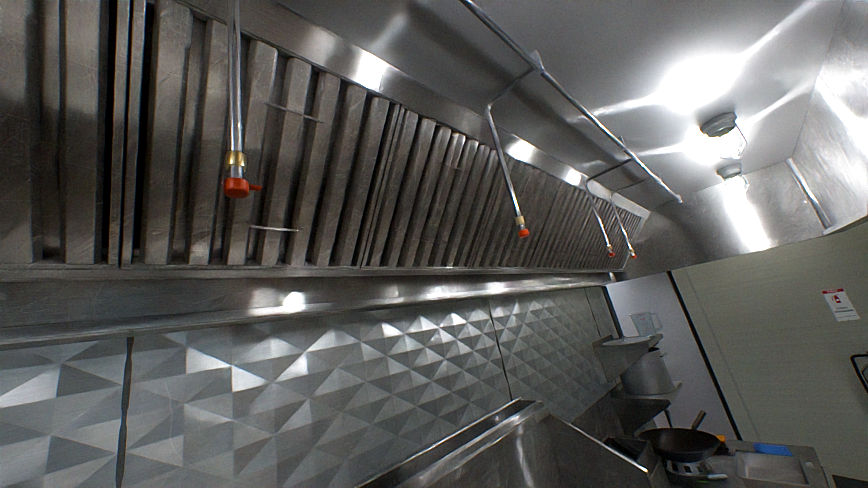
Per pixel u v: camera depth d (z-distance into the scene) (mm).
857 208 1373
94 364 642
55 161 485
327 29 638
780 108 1322
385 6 616
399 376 1112
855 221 1314
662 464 1712
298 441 839
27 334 506
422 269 1043
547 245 1590
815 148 1505
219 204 645
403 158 841
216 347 787
